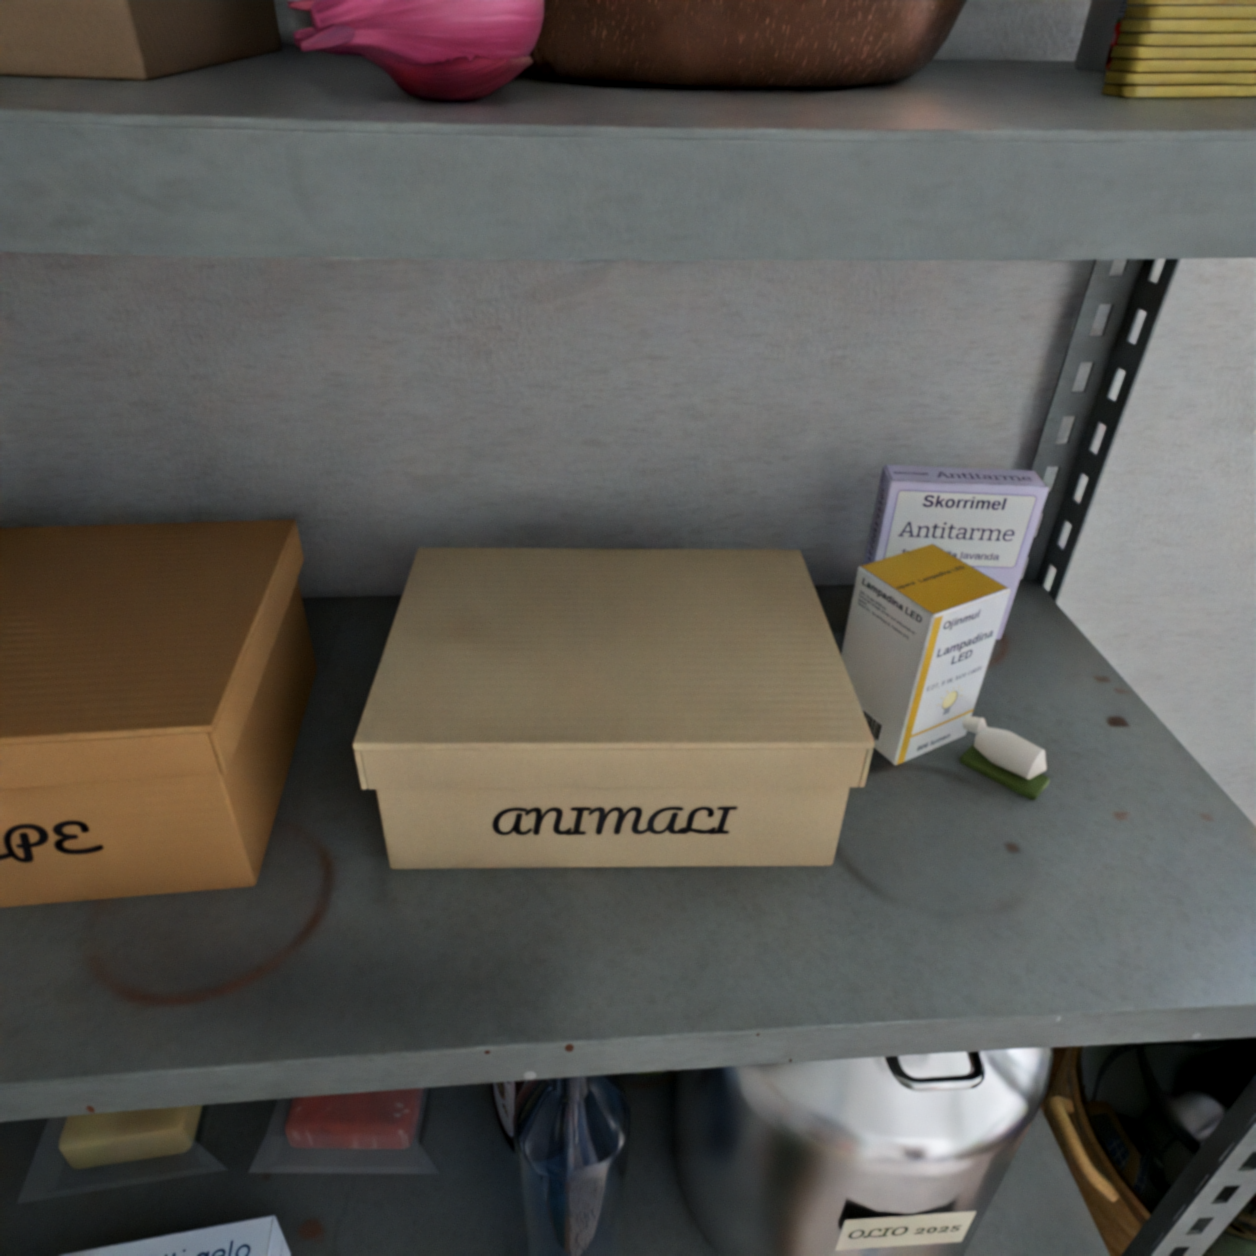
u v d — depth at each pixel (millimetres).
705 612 523
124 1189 700
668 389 645
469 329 611
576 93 273
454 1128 740
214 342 603
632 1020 411
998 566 636
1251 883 487
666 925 454
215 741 407
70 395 615
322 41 214
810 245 217
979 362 653
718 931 452
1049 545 726
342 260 580
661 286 605
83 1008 412
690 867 485
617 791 452
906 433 680
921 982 431
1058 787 543
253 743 475
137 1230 678
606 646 492
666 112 229
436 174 202
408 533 694
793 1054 422
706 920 457
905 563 539
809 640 501
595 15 276
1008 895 475
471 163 202
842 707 453
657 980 428
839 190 211
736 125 206
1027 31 540
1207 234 224
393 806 453
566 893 469
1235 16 282
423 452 658
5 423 622
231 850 452
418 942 443
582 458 670
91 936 443
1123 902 474
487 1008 415
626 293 605
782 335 630
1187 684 849
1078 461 684
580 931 450
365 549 699
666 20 271
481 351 620
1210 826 520
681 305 613
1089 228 221
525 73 319
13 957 433
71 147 194
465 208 207
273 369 615
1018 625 688
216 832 444
